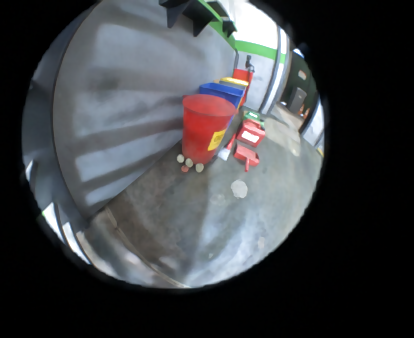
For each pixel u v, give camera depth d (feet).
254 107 4.587
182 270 0.579
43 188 0.323
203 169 2.130
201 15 0.809
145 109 1.398
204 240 1.016
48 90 0.288
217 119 1.247
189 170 2.138
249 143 2.523
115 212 1.395
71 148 0.735
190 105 1.411
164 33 0.923
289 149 2.131
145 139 1.704
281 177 1.520
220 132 1.456
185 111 1.551
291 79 4.327
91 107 0.788
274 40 1.465
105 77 0.761
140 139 1.603
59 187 0.545
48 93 0.298
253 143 2.422
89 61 0.547
